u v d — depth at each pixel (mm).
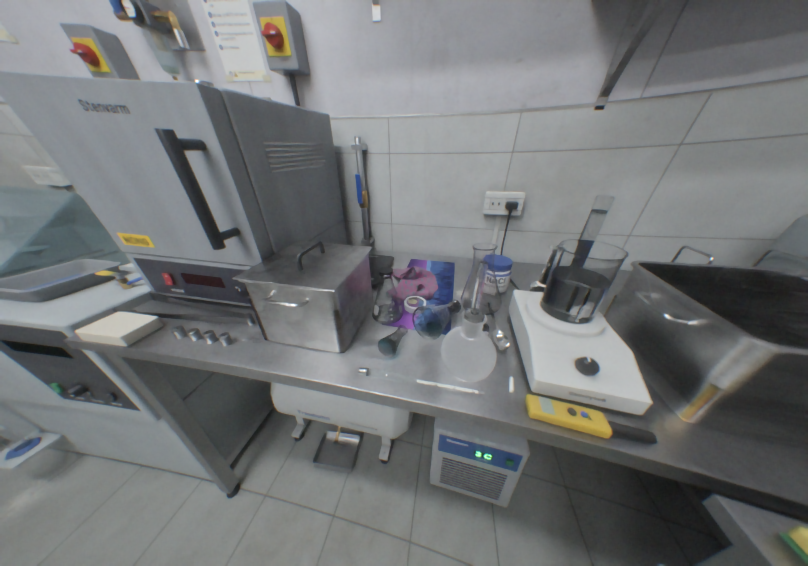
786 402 347
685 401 396
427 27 668
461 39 664
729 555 337
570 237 835
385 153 833
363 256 549
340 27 709
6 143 1180
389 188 887
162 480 1077
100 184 541
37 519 1018
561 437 378
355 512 960
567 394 412
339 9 692
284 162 587
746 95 620
